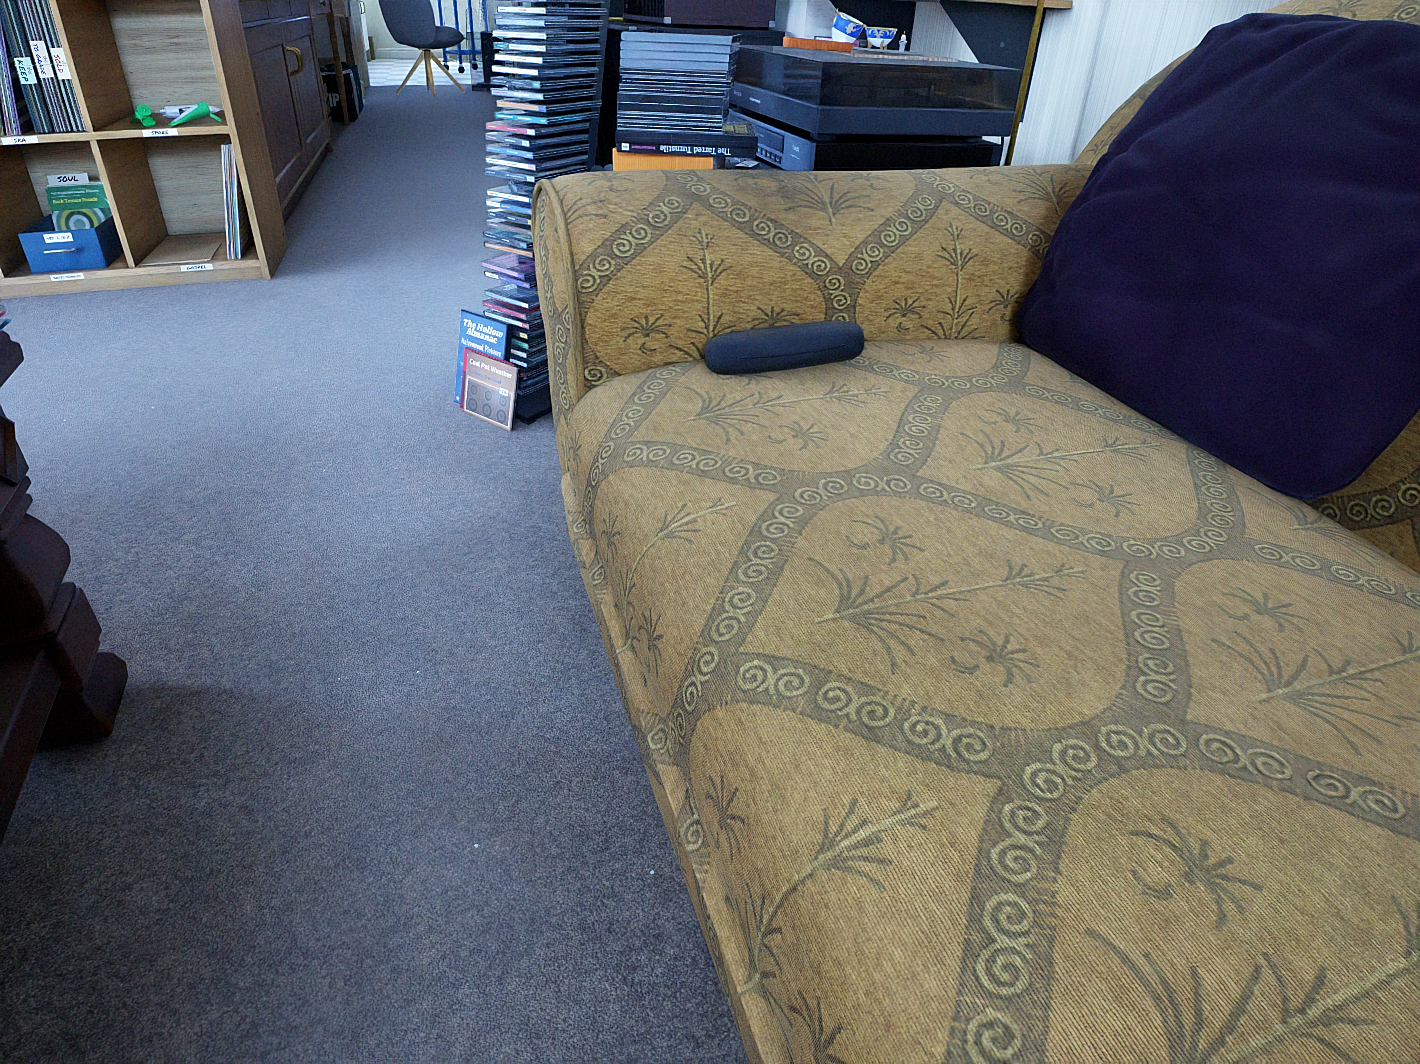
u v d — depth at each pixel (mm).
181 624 1061
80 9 1958
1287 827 360
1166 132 748
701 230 814
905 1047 309
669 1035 661
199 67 2271
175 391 1662
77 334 1922
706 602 526
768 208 841
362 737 915
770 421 703
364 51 6874
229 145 2120
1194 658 465
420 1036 651
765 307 844
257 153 2295
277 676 990
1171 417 735
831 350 770
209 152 2396
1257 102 674
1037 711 426
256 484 1364
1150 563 561
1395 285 589
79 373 1728
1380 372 601
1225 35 765
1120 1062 283
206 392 1662
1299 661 470
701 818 487
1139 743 408
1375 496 693
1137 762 399
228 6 2104
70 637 834
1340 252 610
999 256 913
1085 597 519
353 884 763
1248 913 325
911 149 1259
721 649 493
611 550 657
